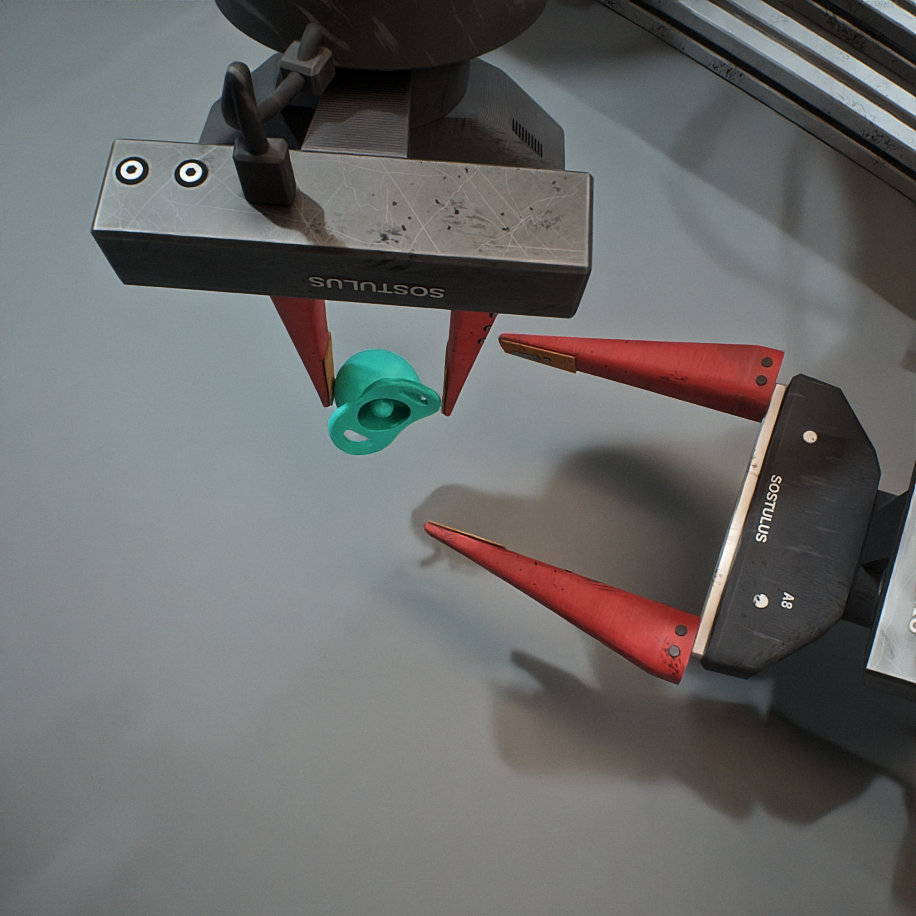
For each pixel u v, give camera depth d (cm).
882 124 54.4
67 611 52.0
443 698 50.4
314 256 21.3
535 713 50.2
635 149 58.7
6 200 58.7
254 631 51.5
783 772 49.2
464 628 51.4
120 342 56.0
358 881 48.2
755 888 47.7
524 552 52.4
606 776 49.3
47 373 55.6
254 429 54.5
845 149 57.8
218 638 51.5
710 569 51.9
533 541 52.5
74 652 51.4
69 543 53.0
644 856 48.2
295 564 52.4
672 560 52.1
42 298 56.9
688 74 60.1
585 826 48.7
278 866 48.4
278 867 48.4
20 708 50.7
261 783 49.5
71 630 51.7
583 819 48.8
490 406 54.6
